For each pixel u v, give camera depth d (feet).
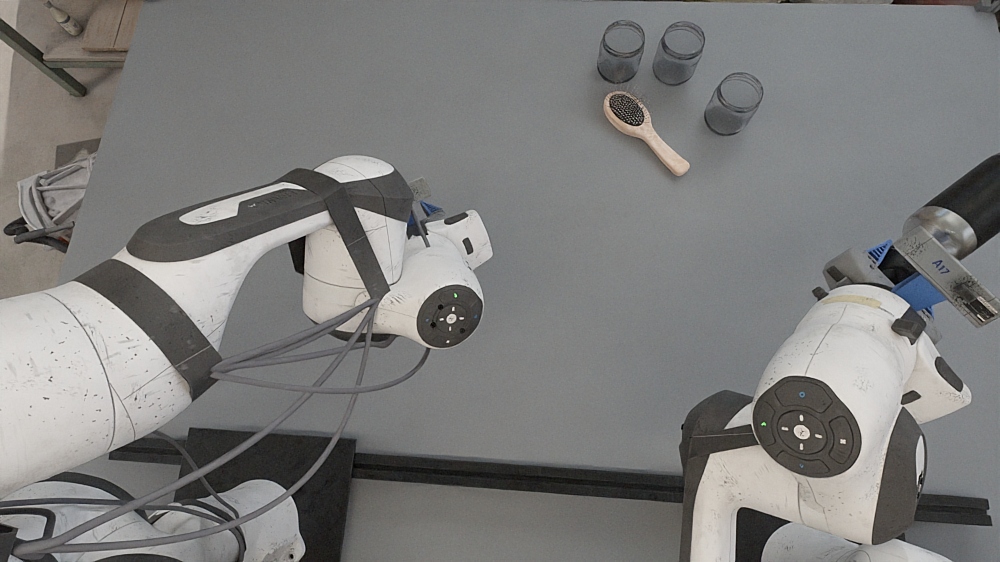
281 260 3.494
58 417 0.971
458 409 3.170
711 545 1.530
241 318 3.397
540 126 3.672
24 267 6.177
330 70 3.890
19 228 5.359
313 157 3.696
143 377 1.093
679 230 3.411
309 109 3.806
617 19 3.885
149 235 1.191
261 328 3.372
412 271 1.801
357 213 1.585
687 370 3.165
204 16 4.088
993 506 2.882
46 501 1.661
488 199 3.539
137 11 6.117
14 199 6.436
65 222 5.429
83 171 5.429
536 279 3.369
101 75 6.882
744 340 3.197
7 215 6.380
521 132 3.667
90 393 1.011
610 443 3.073
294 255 1.773
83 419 1.007
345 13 4.027
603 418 3.113
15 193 6.459
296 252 1.776
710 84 3.695
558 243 3.428
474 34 3.913
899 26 3.747
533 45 3.860
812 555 2.430
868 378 1.220
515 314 3.313
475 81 3.800
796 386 1.238
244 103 3.849
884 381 1.241
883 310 1.435
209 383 1.260
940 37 3.705
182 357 1.153
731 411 1.594
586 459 3.055
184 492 2.971
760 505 1.515
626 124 3.565
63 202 5.370
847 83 3.643
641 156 3.569
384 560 2.962
